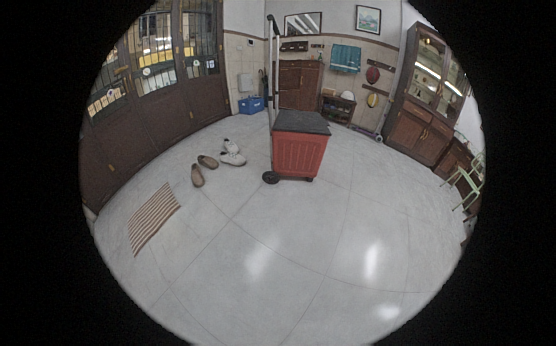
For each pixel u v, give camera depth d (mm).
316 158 625
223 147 1120
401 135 1062
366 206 635
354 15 599
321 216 609
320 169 909
